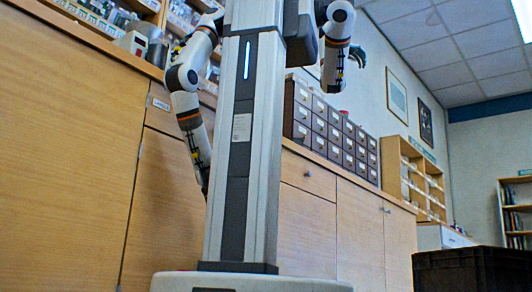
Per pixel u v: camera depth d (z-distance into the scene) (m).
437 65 5.378
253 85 1.143
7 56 1.040
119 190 1.232
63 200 1.096
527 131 5.780
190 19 2.280
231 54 1.197
